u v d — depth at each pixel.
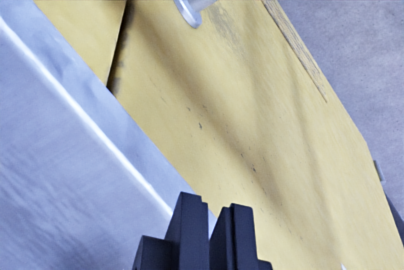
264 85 0.678
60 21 0.326
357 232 0.743
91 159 0.260
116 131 0.267
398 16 1.198
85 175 0.264
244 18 0.757
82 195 0.270
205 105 0.469
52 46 0.253
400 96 1.292
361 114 1.316
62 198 0.271
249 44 0.711
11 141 0.255
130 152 0.269
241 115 0.542
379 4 1.185
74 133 0.253
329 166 0.785
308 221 0.571
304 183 0.626
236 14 0.727
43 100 0.245
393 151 1.366
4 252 0.288
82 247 0.286
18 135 0.254
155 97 0.390
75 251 0.288
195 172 0.390
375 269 0.732
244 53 0.667
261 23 0.843
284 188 0.552
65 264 0.292
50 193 0.270
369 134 1.342
